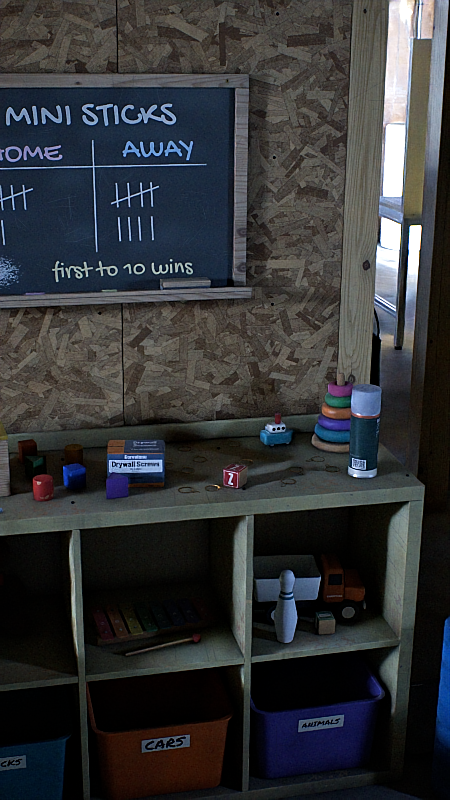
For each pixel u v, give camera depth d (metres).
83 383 2.546
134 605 2.549
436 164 3.706
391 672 2.532
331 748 2.544
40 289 2.449
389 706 2.558
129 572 2.681
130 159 2.406
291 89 2.447
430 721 2.786
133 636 2.447
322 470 2.436
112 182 2.413
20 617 2.441
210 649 2.418
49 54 2.306
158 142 2.409
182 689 2.780
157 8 2.328
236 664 2.388
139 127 2.389
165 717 2.767
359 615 2.570
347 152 2.521
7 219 2.385
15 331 2.471
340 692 2.813
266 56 2.411
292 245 2.559
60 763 2.385
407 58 9.428
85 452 2.527
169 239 2.481
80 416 2.568
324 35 2.426
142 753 2.424
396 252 9.295
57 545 2.615
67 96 2.335
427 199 3.799
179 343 2.569
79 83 2.321
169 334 2.557
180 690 2.780
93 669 2.334
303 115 2.471
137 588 2.686
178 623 2.470
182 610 2.528
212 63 2.389
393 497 2.349
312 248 2.573
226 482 2.338
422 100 5.863
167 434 2.588
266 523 2.726
